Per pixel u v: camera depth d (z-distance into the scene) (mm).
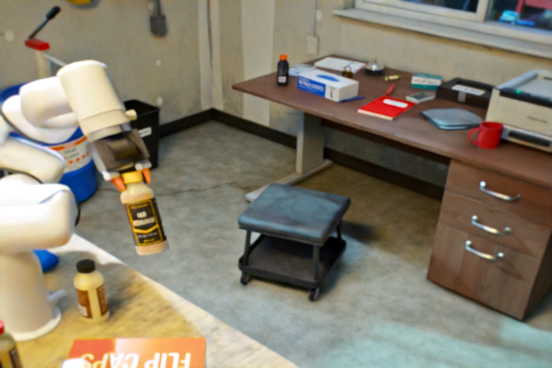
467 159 2384
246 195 3411
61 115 1170
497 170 2323
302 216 2601
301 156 3558
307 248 2896
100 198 3428
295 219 2580
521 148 2458
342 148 3754
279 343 2468
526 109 2394
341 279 2833
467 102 2845
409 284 2809
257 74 3942
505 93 2421
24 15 3154
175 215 3287
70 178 3243
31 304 1264
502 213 2410
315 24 3496
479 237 2526
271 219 2577
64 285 1449
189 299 2694
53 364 1233
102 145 1086
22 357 1248
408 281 2827
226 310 2635
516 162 2350
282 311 2635
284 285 2788
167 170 3727
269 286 2780
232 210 3340
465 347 2465
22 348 1270
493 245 2498
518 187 2321
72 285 1450
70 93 1086
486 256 2487
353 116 2714
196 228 3182
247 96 4083
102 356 1127
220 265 2911
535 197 2295
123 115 1106
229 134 4191
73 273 1489
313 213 2623
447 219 2587
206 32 4035
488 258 2539
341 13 3314
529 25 3295
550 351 2453
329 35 3467
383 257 2987
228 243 3069
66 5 3289
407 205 3415
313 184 3605
